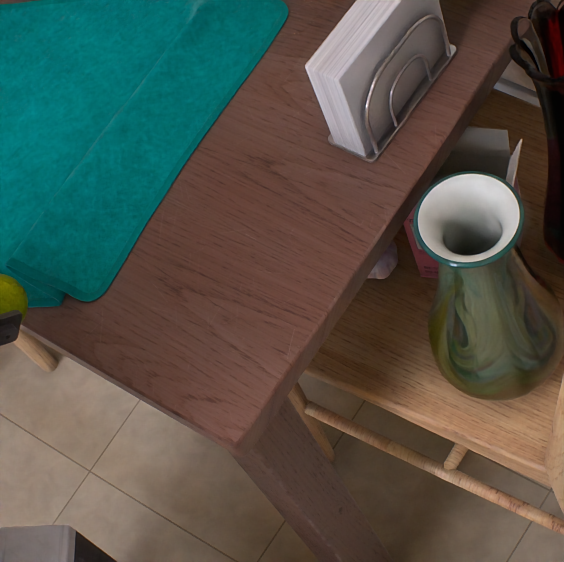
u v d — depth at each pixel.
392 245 1.508
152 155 1.310
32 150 1.352
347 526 1.530
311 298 1.198
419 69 1.257
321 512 1.441
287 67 1.325
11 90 1.397
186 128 1.317
